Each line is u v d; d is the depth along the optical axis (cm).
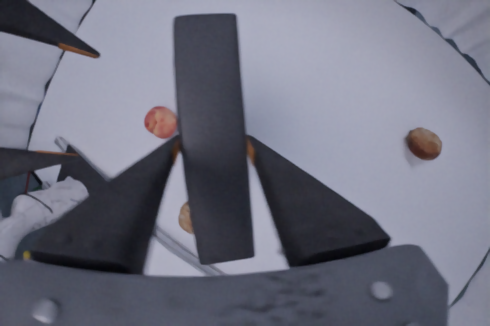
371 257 5.3
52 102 63.4
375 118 50.3
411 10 114.6
